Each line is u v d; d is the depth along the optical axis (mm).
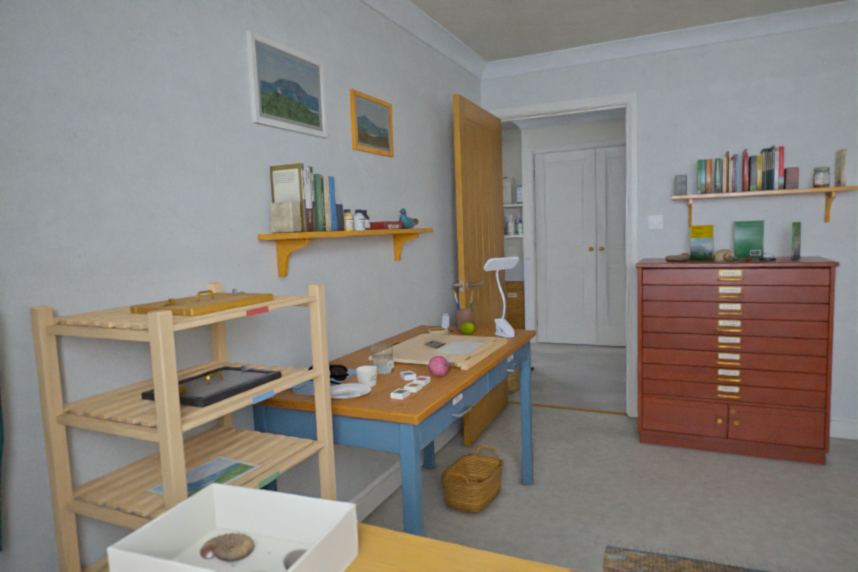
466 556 620
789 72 3068
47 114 1249
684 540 2200
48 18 1250
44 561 1252
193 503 660
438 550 633
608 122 5435
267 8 1893
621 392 4136
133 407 1241
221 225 1716
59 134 1274
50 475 1233
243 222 1800
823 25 2974
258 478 1300
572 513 2437
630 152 3441
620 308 5585
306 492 2109
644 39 3296
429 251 3085
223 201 1722
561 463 2950
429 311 3091
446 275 3303
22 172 1204
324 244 2199
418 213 2956
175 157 1561
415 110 2914
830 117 3012
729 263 2865
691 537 2218
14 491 1195
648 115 3390
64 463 1239
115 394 1350
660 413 3099
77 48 1309
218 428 1650
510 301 6192
